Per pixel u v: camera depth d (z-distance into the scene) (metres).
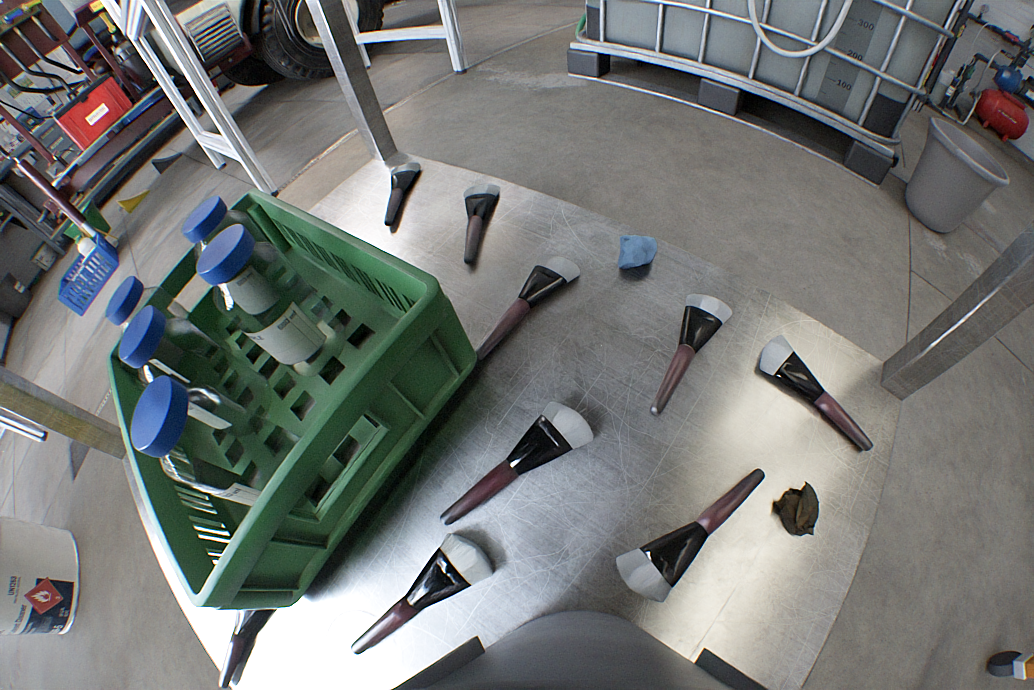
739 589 0.265
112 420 0.664
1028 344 0.603
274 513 0.203
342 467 0.313
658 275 0.398
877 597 0.439
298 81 1.673
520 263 0.415
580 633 0.148
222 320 0.407
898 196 0.844
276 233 0.413
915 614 0.413
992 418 0.534
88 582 0.461
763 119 0.986
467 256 0.406
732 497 0.282
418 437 0.335
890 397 0.322
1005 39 0.753
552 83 1.143
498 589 0.278
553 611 0.269
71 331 0.906
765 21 0.663
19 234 1.136
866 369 0.338
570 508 0.303
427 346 0.281
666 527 0.291
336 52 0.354
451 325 0.283
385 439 0.291
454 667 0.105
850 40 0.570
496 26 1.647
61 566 0.417
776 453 0.309
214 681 0.411
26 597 0.294
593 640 0.130
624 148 0.915
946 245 0.756
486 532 0.297
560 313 0.382
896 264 0.719
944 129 0.609
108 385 0.722
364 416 0.337
